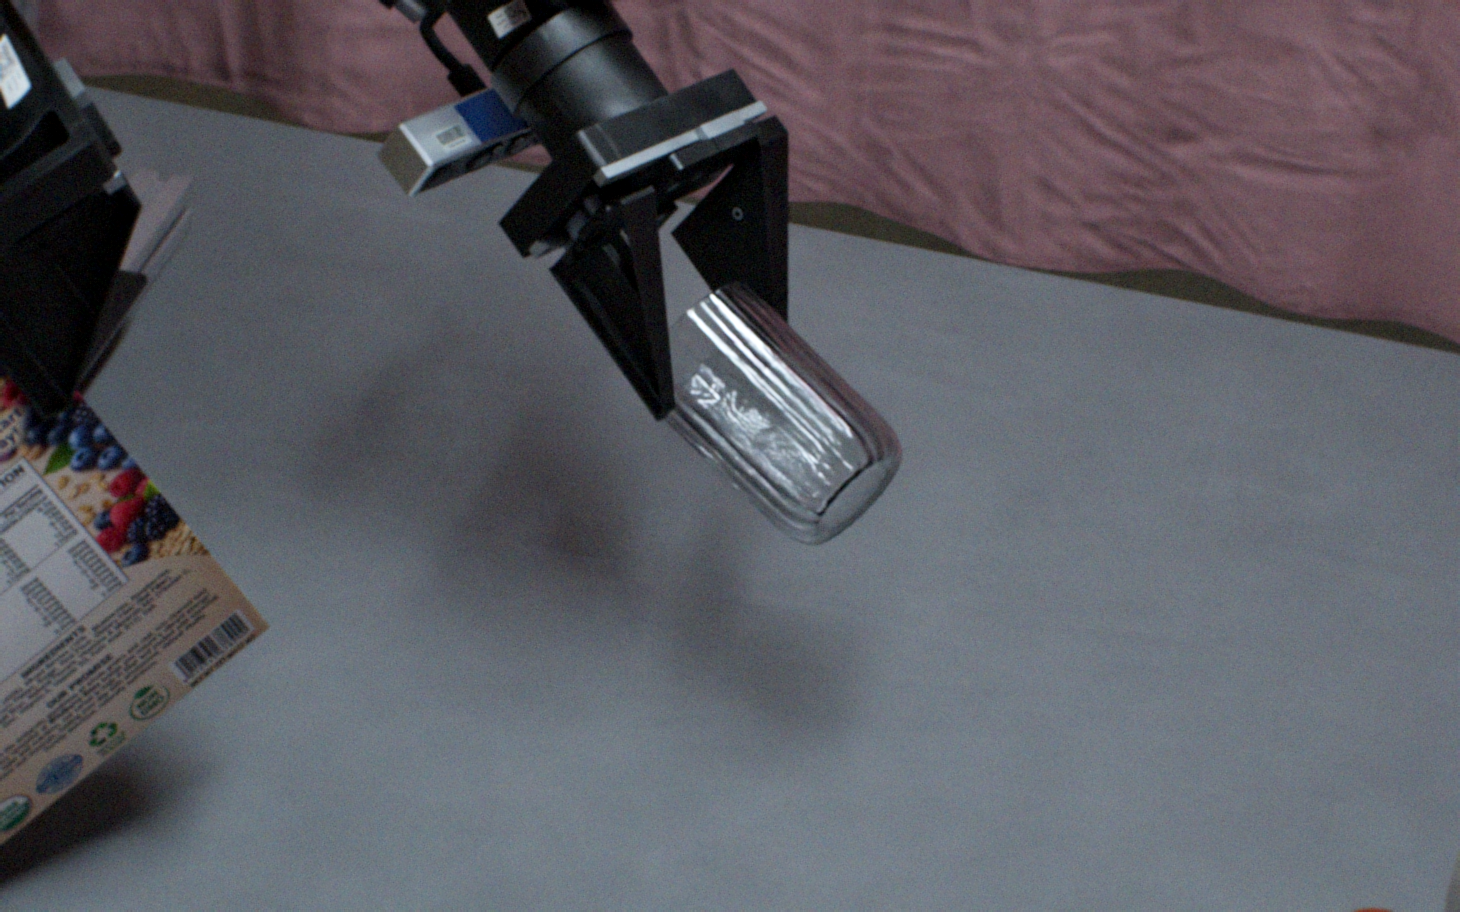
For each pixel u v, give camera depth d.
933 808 1.600
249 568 1.695
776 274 1.599
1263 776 1.637
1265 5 1.880
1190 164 1.941
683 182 1.561
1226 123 1.924
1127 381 1.886
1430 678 1.706
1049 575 1.745
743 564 1.731
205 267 1.897
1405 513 1.813
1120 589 1.741
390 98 2.012
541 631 1.676
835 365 1.874
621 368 1.571
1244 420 1.867
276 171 1.979
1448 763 1.656
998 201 1.950
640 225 1.526
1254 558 1.771
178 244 1.908
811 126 1.974
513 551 1.723
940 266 1.960
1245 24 1.890
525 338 1.869
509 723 1.621
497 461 1.781
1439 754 1.661
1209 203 1.953
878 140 1.975
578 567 1.718
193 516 1.723
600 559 1.724
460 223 1.953
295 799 1.568
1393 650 1.721
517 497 1.758
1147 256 1.971
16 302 1.319
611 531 1.743
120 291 1.805
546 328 1.879
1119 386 1.882
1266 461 1.839
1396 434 1.869
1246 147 1.926
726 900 1.540
